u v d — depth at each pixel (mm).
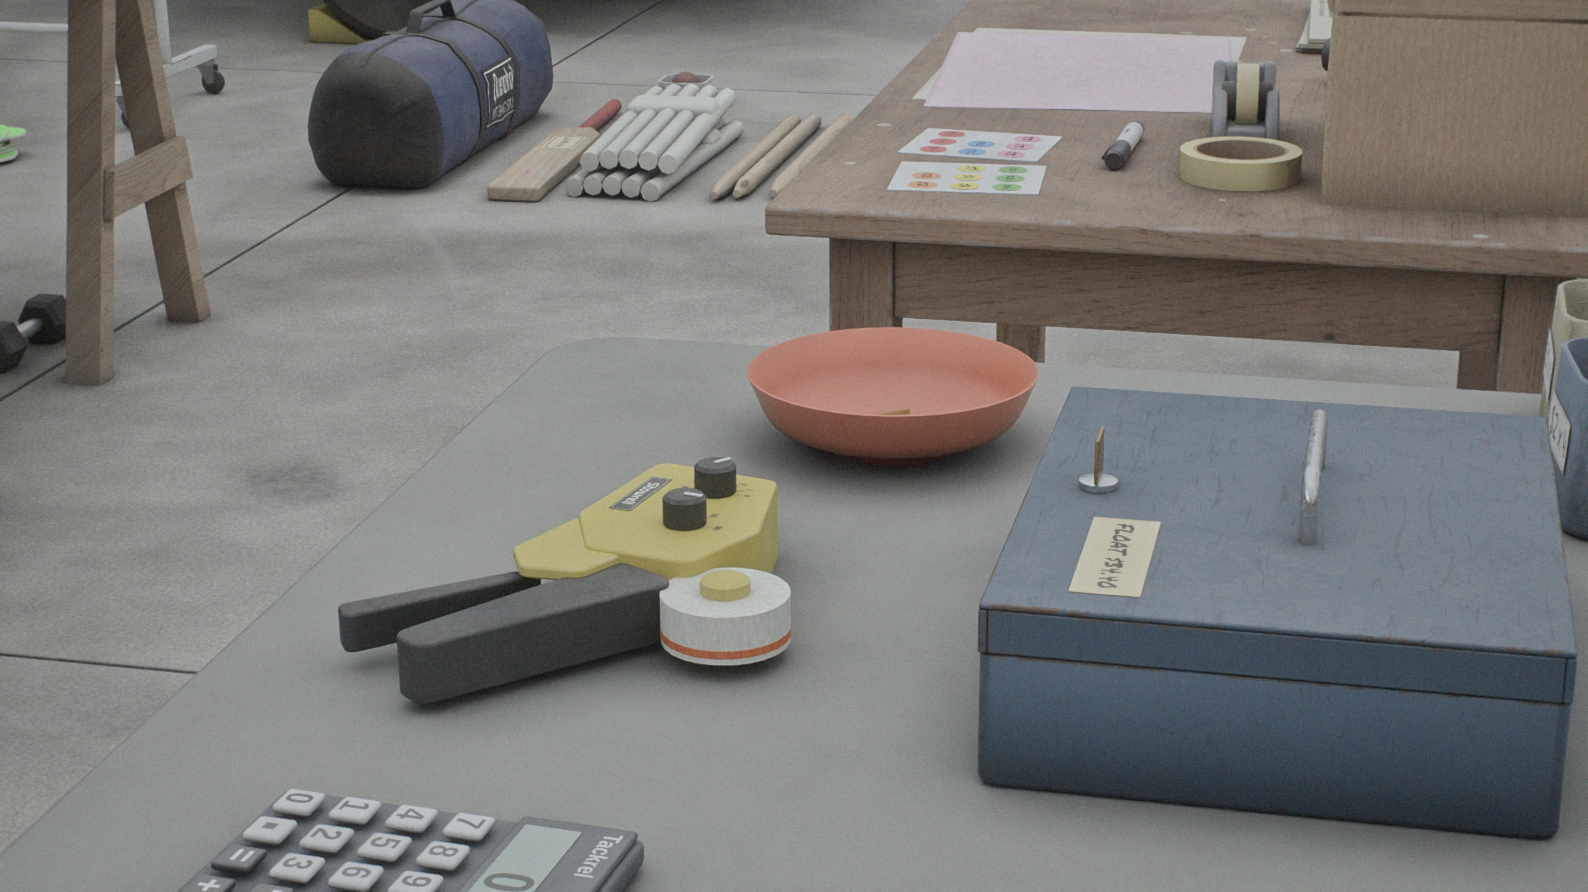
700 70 6420
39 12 7255
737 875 1036
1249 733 1071
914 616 1283
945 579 1328
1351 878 1031
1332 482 1215
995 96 2565
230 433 3830
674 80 6005
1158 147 2352
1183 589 1093
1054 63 2725
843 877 1034
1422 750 1056
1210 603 1078
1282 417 1305
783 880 1032
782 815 1084
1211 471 1230
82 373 4053
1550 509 1180
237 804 1096
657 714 1178
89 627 3150
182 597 3237
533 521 1409
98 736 2862
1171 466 1237
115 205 4018
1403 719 1054
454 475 1479
